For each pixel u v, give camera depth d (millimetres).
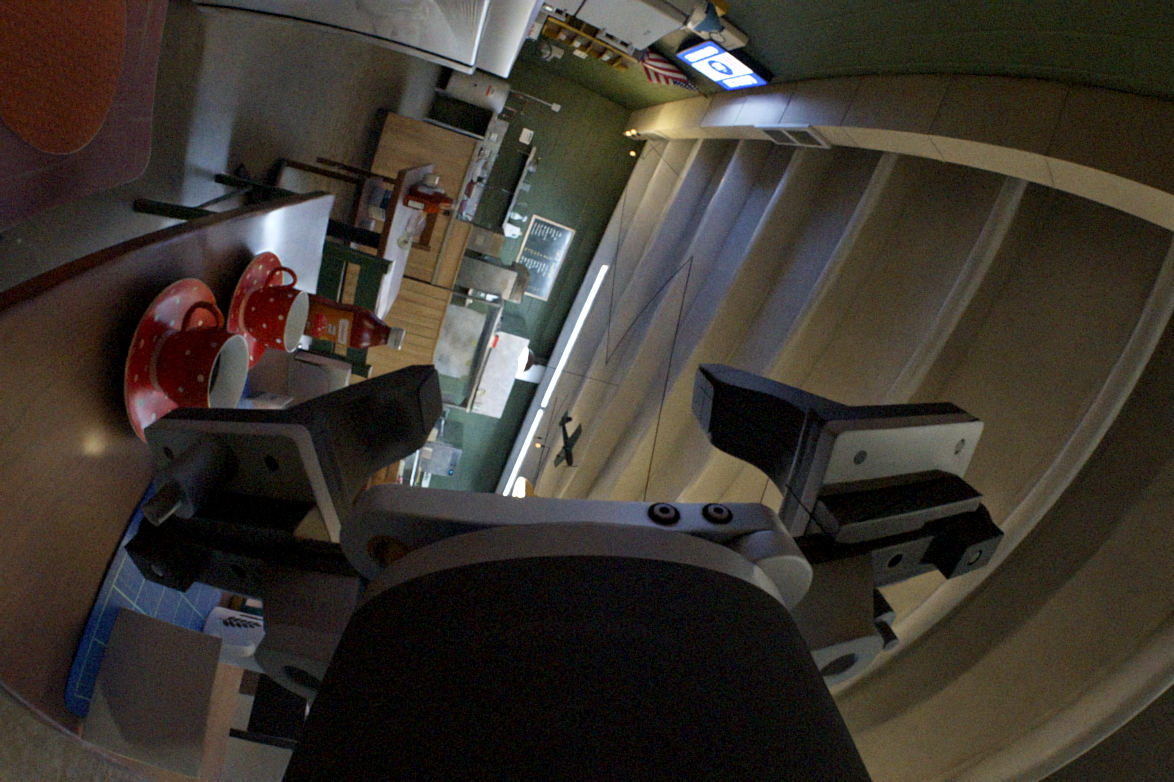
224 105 867
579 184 5723
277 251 452
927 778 1006
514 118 4983
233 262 342
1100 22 367
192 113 734
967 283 1354
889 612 61
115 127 261
